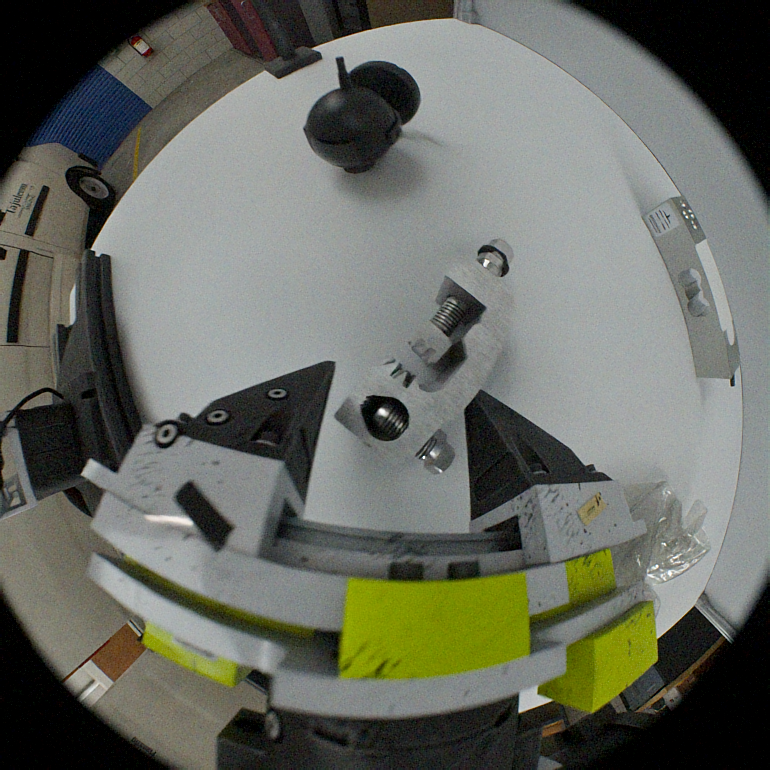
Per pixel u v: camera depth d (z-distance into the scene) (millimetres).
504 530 59
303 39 478
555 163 101
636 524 51
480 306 88
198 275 142
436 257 122
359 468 139
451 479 133
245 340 141
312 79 111
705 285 63
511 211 113
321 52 103
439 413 91
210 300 142
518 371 123
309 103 116
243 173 130
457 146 110
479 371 87
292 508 59
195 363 148
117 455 117
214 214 136
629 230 98
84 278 122
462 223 118
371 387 93
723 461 91
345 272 129
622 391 113
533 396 123
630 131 72
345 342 133
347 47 99
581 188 101
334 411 138
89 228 1185
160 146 964
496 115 101
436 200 118
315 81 112
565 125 91
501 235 116
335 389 136
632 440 114
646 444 112
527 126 98
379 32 89
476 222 117
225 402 63
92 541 459
